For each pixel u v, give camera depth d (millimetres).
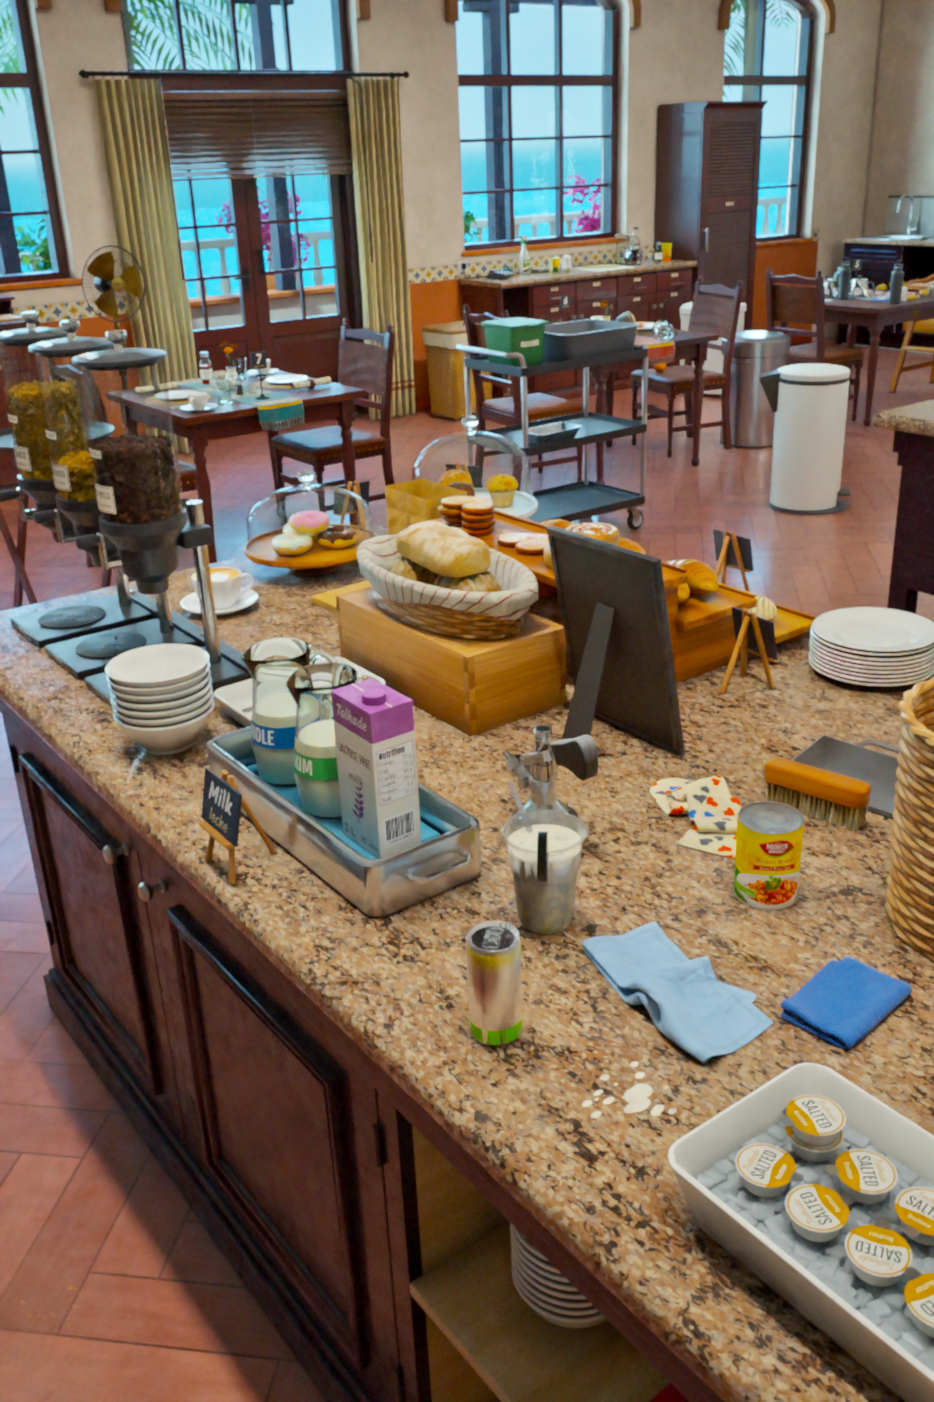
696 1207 988
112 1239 2185
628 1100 1147
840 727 1862
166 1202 2258
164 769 1814
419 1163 1480
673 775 1739
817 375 6004
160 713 1791
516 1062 1202
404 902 1446
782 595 5161
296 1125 1717
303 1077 1643
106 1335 2005
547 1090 1165
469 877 1498
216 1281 2094
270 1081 1757
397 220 8506
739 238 9952
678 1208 1030
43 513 2095
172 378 7920
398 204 8508
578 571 1791
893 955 1338
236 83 7777
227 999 1815
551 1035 1237
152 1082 2252
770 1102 1069
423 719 1943
